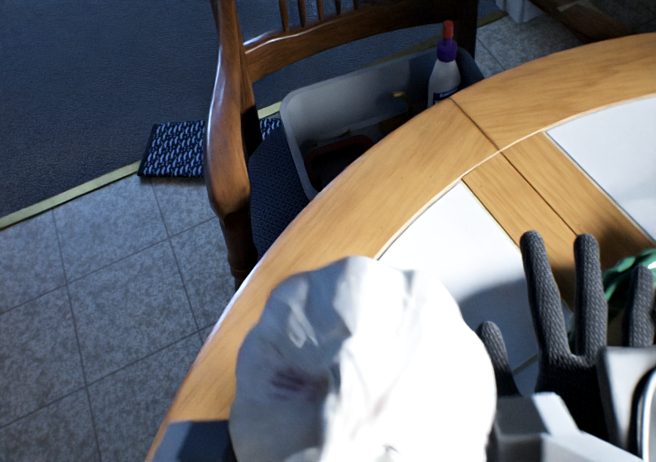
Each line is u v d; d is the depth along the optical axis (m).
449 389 0.116
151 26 2.141
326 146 1.018
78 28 2.163
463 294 0.538
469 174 0.610
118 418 1.378
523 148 0.624
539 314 0.412
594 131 0.630
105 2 2.236
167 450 0.131
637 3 2.028
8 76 2.048
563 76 0.676
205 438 0.135
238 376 0.132
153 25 2.143
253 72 1.044
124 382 1.424
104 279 1.583
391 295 0.123
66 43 2.122
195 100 1.922
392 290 0.125
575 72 0.678
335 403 0.107
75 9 2.225
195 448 0.131
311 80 1.935
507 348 0.508
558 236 0.564
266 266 0.568
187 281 1.562
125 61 2.048
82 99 1.961
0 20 2.221
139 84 1.981
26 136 1.887
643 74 0.669
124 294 1.554
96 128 1.885
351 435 0.105
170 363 1.442
